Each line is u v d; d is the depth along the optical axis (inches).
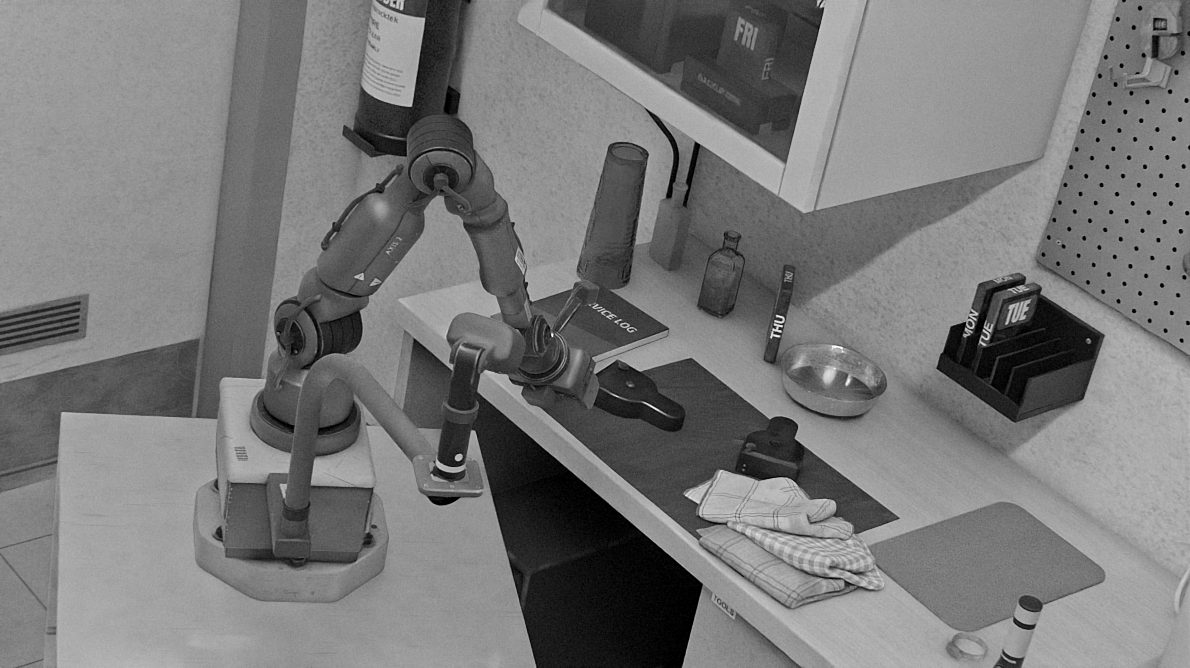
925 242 121.10
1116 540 114.20
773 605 103.95
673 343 123.47
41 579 150.94
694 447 114.52
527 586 122.09
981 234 117.93
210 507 106.69
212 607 103.09
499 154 148.94
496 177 149.70
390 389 164.86
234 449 102.17
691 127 107.74
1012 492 116.40
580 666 129.15
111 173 152.67
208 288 163.46
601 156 140.80
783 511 107.46
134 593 102.94
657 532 108.80
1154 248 108.49
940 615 105.42
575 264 129.36
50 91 146.21
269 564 103.70
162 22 149.16
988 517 113.61
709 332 125.28
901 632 103.93
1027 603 98.91
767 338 124.11
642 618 130.79
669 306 127.05
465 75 150.11
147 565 104.90
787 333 126.81
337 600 105.12
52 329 155.89
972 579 108.51
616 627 129.52
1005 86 108.36
